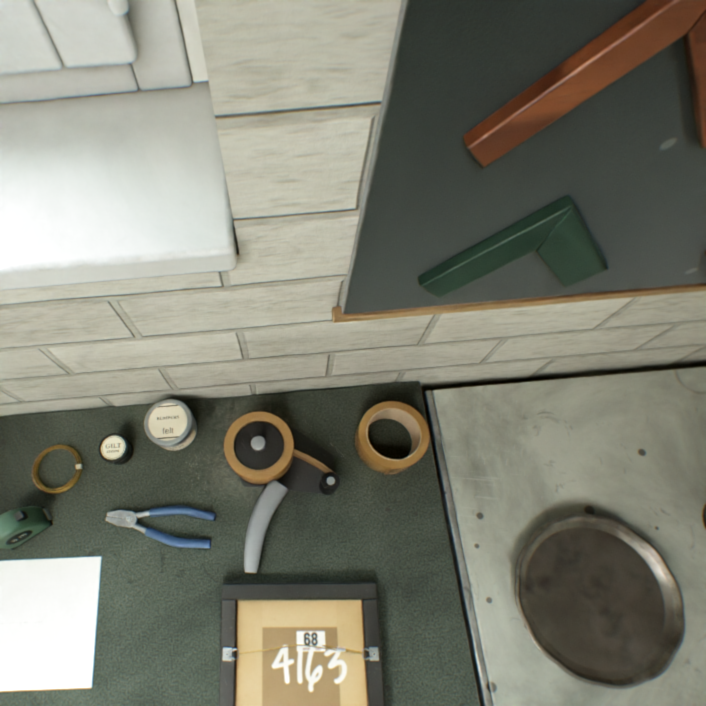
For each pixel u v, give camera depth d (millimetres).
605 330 596
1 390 633
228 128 273
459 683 589
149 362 582
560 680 585
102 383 636
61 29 336
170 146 386
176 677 603
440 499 661
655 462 666
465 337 583
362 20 223
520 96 245
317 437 696
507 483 664
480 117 260
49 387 635
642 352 683
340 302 476
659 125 274
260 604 613
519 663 593
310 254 395
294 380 682
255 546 625
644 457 669
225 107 260
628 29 210
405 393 713
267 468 629
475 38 218
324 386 718
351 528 653
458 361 660
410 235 354
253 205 335
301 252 391
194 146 385
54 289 415
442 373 703
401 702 584
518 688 584
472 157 286
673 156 299
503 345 617
